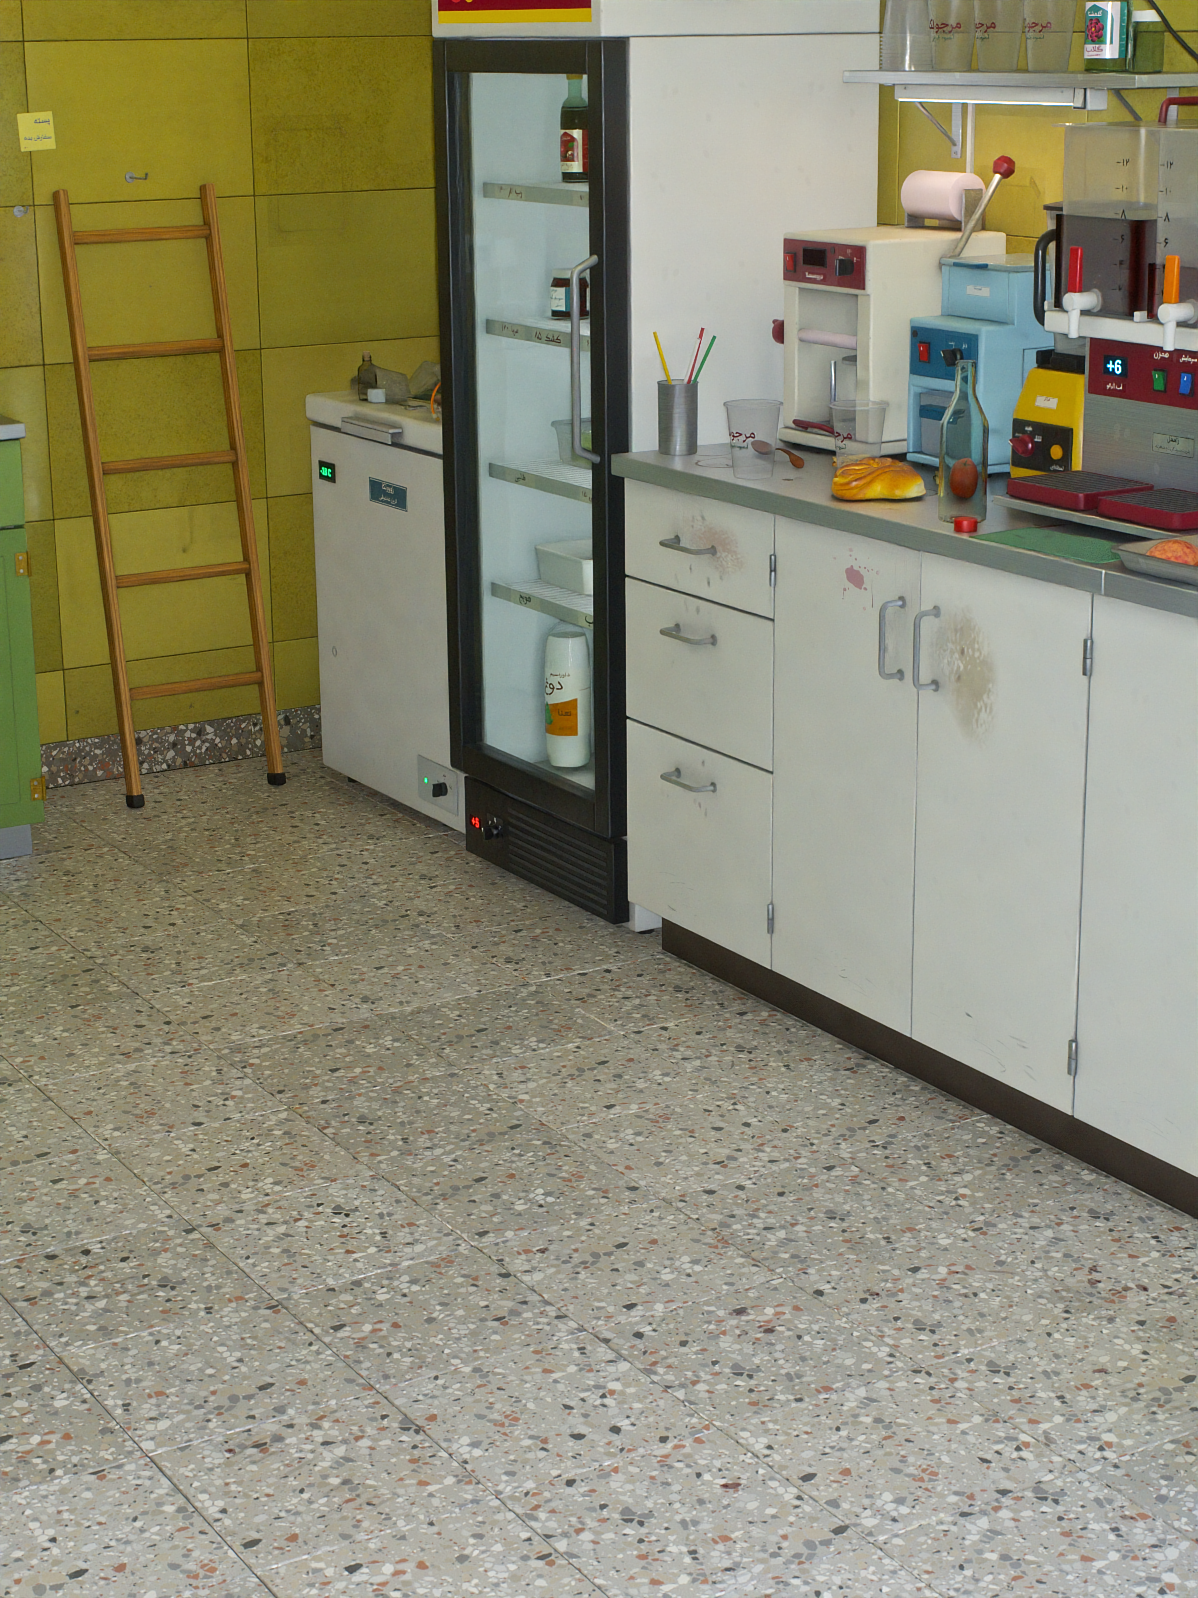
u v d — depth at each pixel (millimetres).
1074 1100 3926
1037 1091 3995
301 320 6155
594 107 4626
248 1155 4102
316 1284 3679
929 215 4696
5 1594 2960
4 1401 3375
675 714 4697
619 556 4821
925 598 4052
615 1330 3540
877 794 4227
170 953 5003
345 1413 3336
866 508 4153
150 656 6151
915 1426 3290
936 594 4028
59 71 5751
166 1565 3012
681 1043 4532
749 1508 3112
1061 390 4242
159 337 5994
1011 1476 3175
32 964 4952
